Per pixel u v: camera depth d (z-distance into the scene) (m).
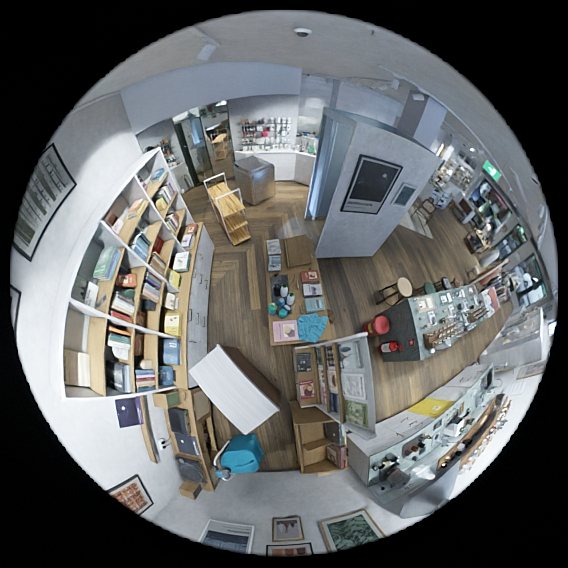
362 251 2.961
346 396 1.083
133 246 1.084
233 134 2.839
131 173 0.832
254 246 3.132
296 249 2.132
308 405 1.649
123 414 0.667
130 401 0.821
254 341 2.416
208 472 0.959
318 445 1.153
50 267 0.289
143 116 0.705
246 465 1.124
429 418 1.190
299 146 3.373
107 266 0.753
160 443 0.891
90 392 0.390
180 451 1.022
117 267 0.853
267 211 3.556
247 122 2.526
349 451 1.468
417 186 1.478
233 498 0.722
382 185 1.540
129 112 0.518
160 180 1.328
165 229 1.610
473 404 0.963
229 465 1.079
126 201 1.062
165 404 1.096
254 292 2.746
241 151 3.276
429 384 2.019
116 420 0.557
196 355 1.852
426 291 2.144
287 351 2.371
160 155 1.179
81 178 0.406
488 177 2.787
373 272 2.994
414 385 2.054
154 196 1.549
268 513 0.508
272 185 3.444
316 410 1.539
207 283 2.587
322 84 2.166
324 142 1.778
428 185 3.887
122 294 0.921
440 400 1.466
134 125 0.707
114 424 0.509
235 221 2.768
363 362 1.008
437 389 1.902
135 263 1.164
